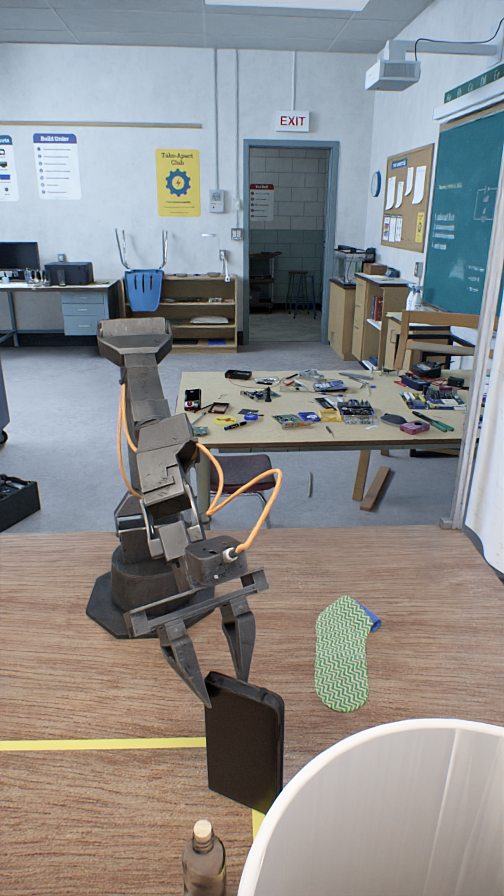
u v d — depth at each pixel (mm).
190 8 4495
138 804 605
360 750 324
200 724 704
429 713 722
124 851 559
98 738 683
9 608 908
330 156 6086
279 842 288
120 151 5846
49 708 724
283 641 845
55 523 2810
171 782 630
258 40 5318
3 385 3652
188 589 568
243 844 567
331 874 355
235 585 973
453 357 4061
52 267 5619
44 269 6199
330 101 5829
